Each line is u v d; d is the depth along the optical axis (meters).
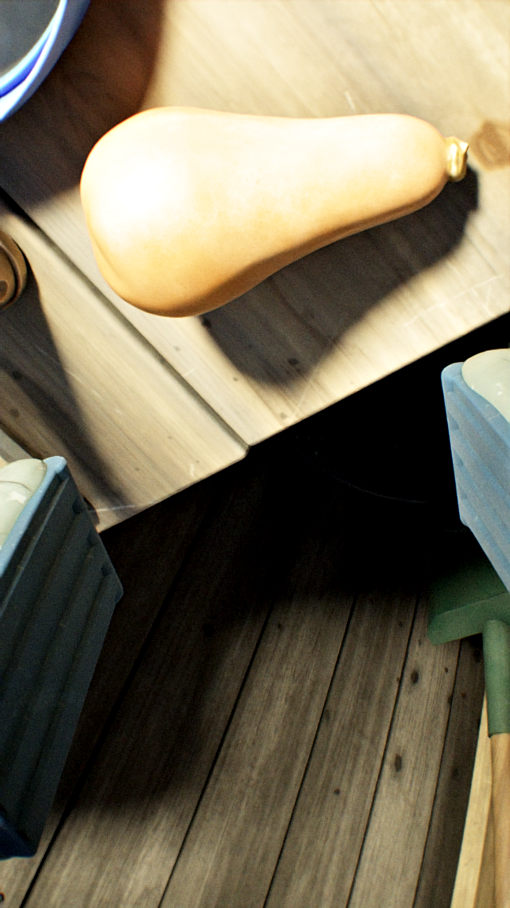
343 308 0.291
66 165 0.284
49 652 0.081
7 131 0.281
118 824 0.736
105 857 0.710
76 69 0.257
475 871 0.976
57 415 0.377
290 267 0.286
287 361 0.315
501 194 0.243
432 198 0.230
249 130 0.221
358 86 0.234
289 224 0.224
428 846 1.068
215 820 0.822
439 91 0.228
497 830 0.836
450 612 1.002
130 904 0.705
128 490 0.398
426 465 1.064
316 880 0.889
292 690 0.993
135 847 0.738
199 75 0.247
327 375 0.313
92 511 0.419
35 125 0.276
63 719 0.080
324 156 0.218
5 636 0.072
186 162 0.214
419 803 1.090
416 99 0.231
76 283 0.321
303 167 0.218
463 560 1.062
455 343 1.199
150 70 0.250
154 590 0.895
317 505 1.185
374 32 0.221
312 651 1.051
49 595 0.082
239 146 0.218
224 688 0.913
